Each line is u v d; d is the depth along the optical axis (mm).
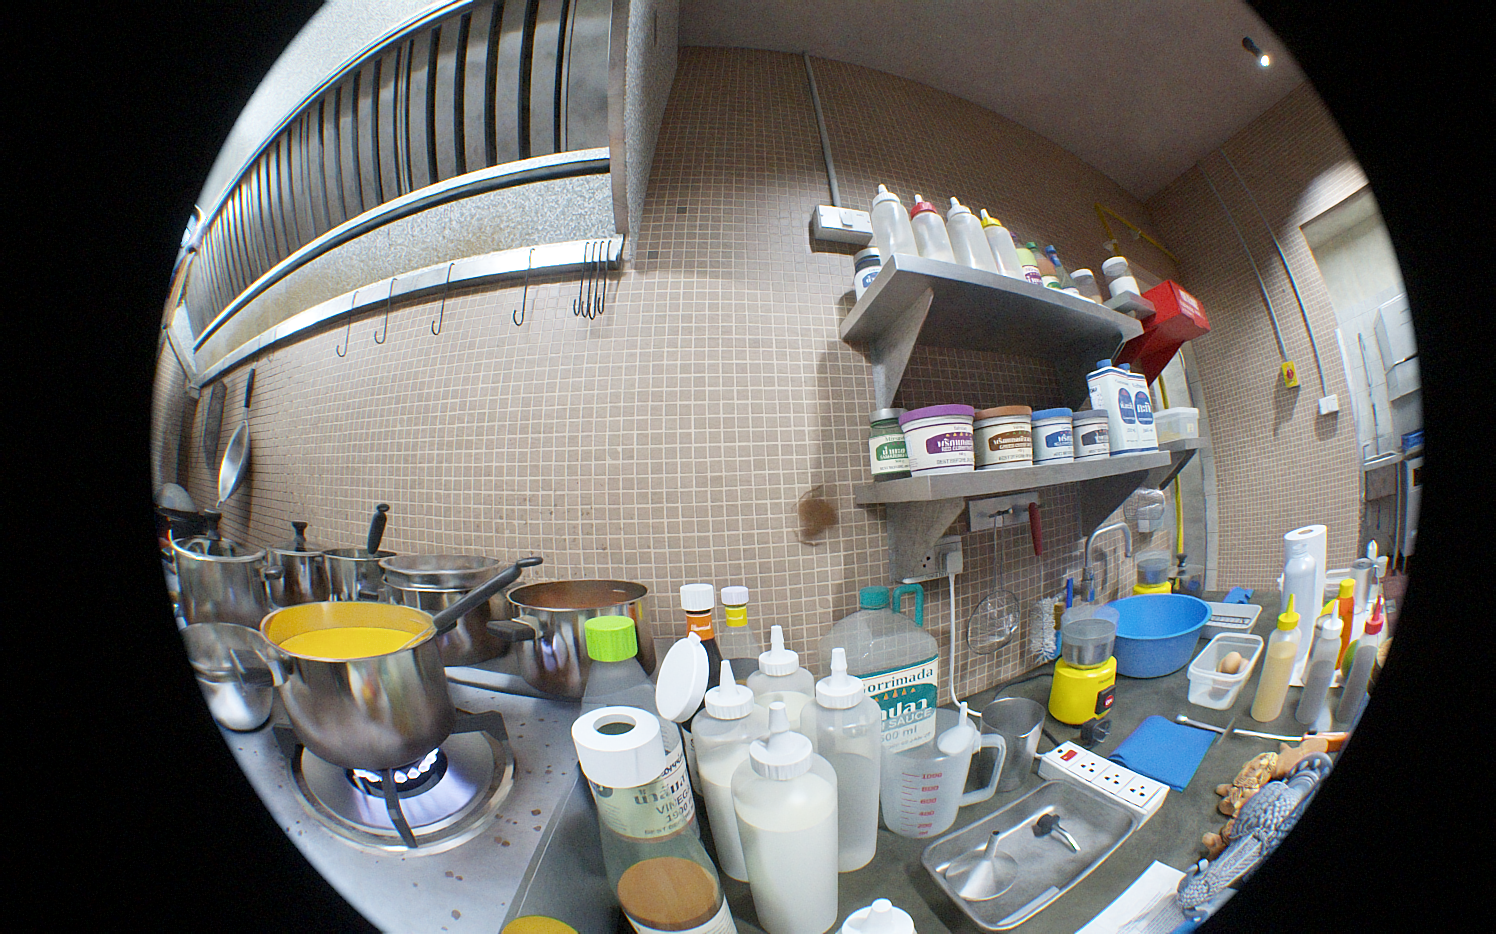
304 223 313
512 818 131
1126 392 574
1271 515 752
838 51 878
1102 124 926
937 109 955
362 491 454
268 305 334
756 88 806
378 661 122
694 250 673
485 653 348
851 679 327
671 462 601
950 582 601
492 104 427
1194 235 1044
